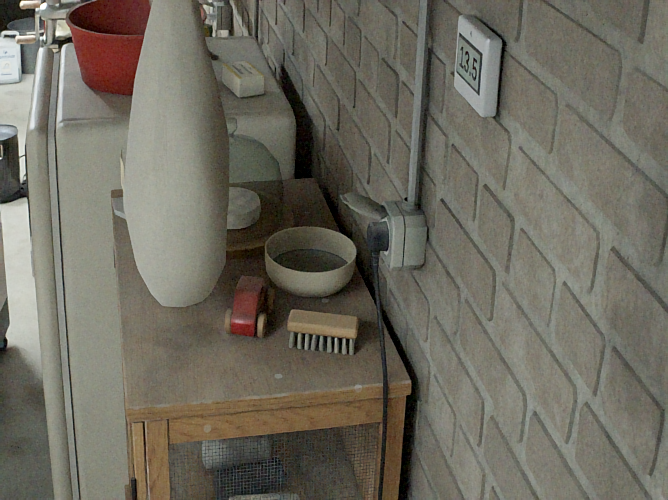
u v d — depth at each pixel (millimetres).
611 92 914
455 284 1360
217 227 1402
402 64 1547
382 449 1516
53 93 2212
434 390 1463
